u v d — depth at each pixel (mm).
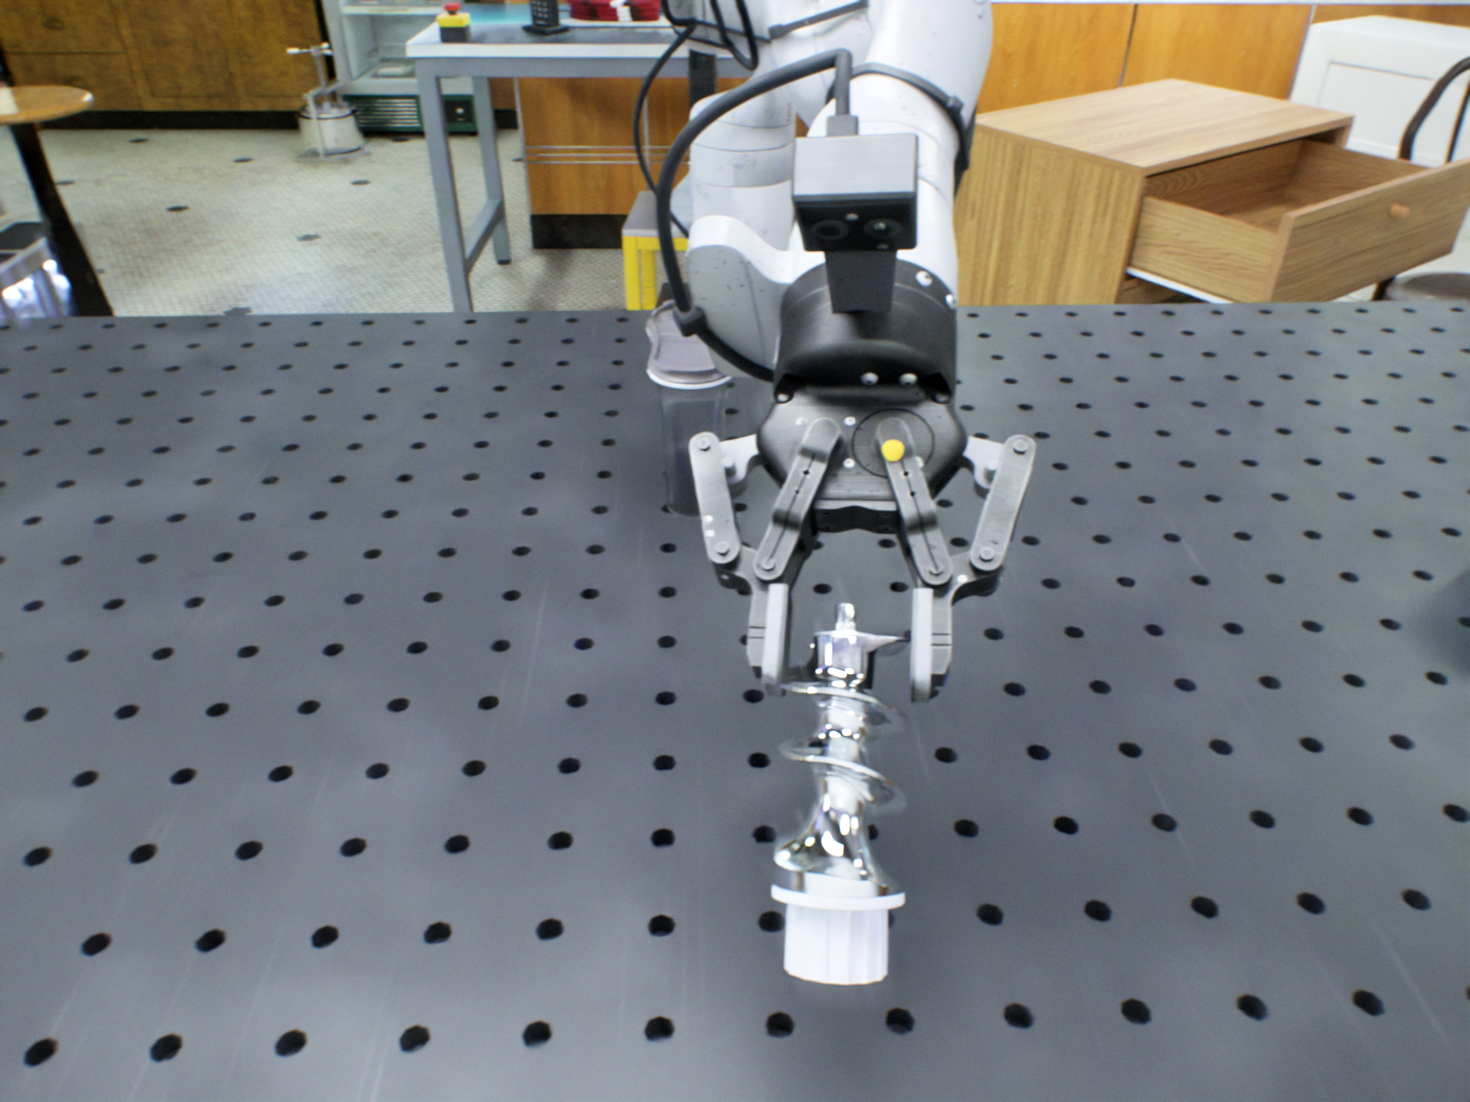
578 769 585
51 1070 435
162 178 4530
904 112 460
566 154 3616
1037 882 515
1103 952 483
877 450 413
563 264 3686
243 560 733
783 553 400
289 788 562
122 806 551
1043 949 484
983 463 413
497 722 604
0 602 693
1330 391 957
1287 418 914
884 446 405
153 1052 446
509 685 629
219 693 622
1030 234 1792
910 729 601
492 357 1008
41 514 780
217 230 3970
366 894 507
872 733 378
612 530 766
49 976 471
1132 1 3384
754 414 915
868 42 496
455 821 544
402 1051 443
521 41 2719
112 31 4906
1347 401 941
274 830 539
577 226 3768
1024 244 1809
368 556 746
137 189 4397
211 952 481
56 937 487
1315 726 604
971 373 984
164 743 589
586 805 553
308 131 4697
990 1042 447
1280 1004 462
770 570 398
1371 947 486
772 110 884
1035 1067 439
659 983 469
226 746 587
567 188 3684
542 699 619
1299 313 1107
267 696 620
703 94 2470
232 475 827
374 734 595
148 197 4306
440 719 605
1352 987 469
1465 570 730
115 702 616
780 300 454
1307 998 465
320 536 758
